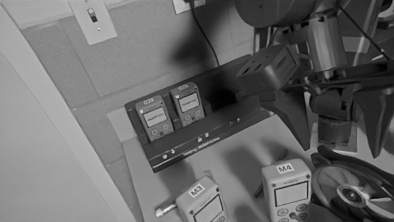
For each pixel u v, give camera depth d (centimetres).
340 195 40.4
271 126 64.4
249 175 53.2
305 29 26.6
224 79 69.3
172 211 50.2
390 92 21.9
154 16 63.1
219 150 61.2
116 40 61.9
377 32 77.2
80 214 98.9
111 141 73.3
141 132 61.2
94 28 58.4
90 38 58.9
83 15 56.4
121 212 85.0
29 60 55.6
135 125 64.1
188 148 60.2
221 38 73.4
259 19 23.4
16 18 52.8
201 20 68.6
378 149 27.0
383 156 50.6
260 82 23.7
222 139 63.6
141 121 61.2
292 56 24.0
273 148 58.1
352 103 46.4
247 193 49.8
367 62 73.6
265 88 23.8
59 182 89.3
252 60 26.5
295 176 36.8
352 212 42.1
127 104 63.6
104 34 59.7
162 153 57.7
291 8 21.6
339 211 42.5
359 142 54.5
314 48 26.6
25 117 75.8
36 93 58.9
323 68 26.7
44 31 55.4
